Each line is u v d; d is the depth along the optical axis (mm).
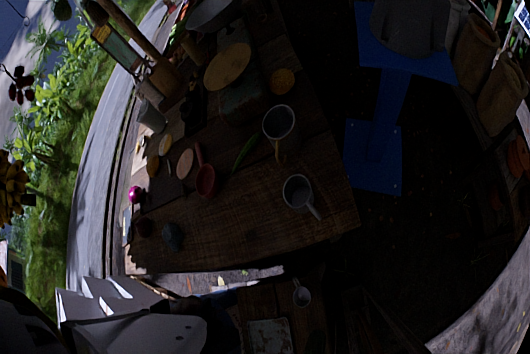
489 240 360
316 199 348
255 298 536
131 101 3484
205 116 565
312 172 369
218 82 386
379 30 365
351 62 1328
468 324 327
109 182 2638
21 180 198
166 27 4560
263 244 365
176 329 94
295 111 433
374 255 868
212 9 550
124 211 647
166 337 80
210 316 150
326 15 1649
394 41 336
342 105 1253
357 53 1328
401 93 513
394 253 812
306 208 322
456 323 403
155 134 708
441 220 701
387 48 369
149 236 530
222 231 416
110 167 2762
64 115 6565
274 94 480
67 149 5977
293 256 1084
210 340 108
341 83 1312
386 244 853
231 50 412
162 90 718
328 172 354
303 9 1848
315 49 1543
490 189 417
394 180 926
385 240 863
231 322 541
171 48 1093
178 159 573
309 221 340
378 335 685
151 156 611
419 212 799
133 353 54
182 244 456
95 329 61
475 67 368
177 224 486
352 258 924
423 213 783
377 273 825
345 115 1219
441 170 776
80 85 7578
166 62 658
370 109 1139
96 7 617
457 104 686
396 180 920
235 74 369
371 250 886
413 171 884
